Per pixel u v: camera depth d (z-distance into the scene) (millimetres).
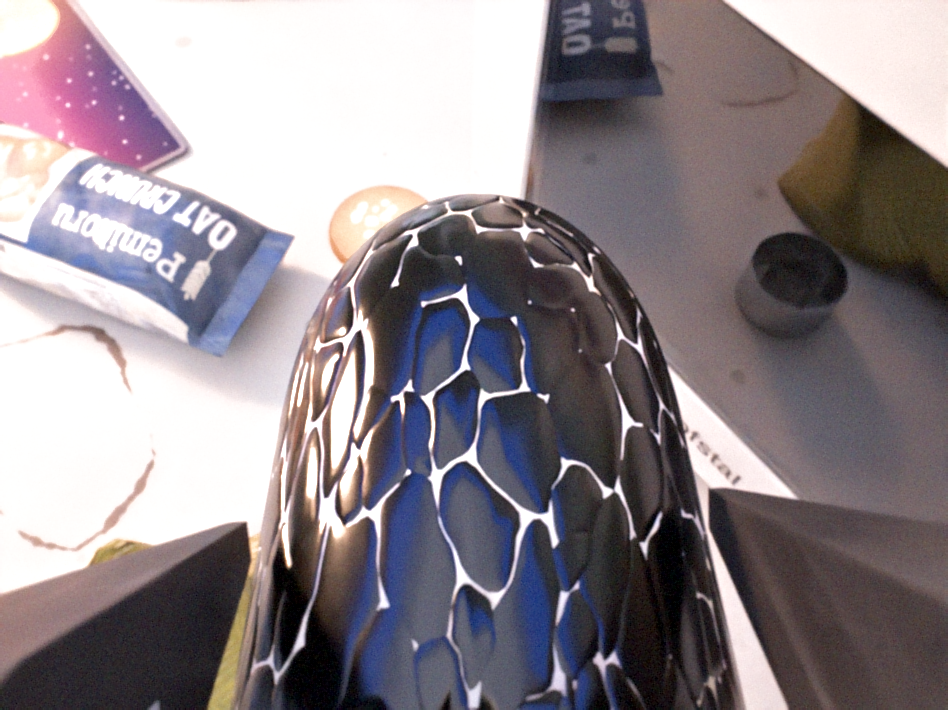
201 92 481
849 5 172
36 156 371
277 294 411
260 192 444
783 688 85
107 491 357
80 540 346
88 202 359
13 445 367
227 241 373
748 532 92
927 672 56
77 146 454
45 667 57
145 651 74
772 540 85
